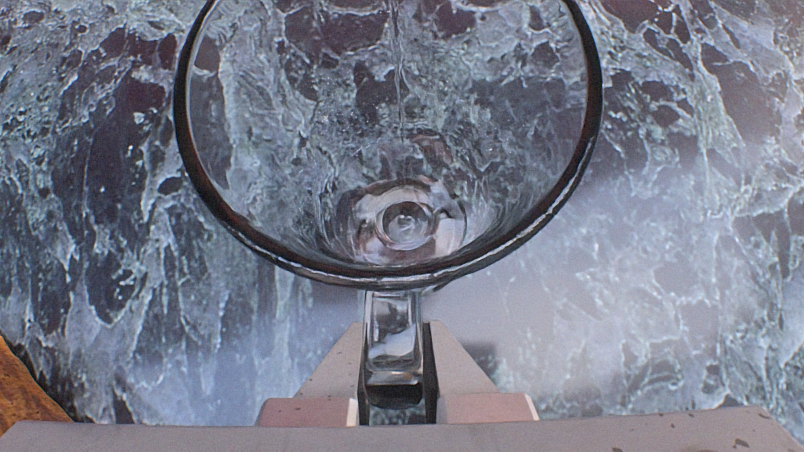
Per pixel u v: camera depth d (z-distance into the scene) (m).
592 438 0.060
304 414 0.078
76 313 0.201
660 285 0.196
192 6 0.242
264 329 0.197
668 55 0.226
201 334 0.197
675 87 0.221
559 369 0.189
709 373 0.186
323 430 0.062
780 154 0.210
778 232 0.200
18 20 0.246
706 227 0.202
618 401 0.185
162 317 0.199
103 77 0.233
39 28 0.244
